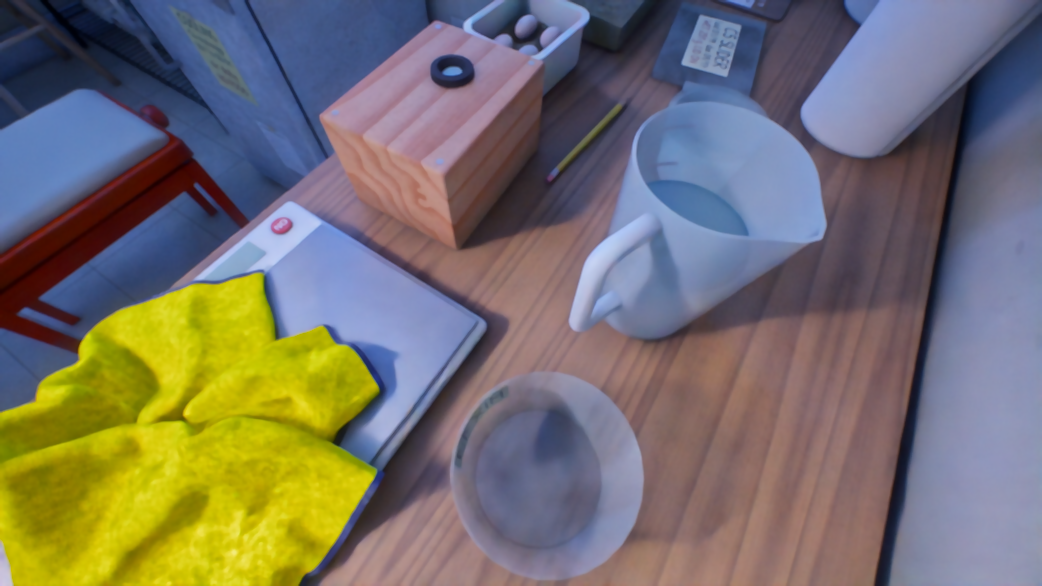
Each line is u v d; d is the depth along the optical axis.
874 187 0.442
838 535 0.287
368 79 0.340
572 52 0.486
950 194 0.476
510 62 0.358
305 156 1.154
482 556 0.273
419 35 0.371
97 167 0.908
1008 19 0.329
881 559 0.305
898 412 0.329
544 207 0.412
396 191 0.350
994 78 0.525
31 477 0.232
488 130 0.324
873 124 0.425
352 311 0.326
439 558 0.272
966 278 0.381
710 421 0.320
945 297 0.392
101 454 0.248
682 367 0.339
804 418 0.324
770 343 0.352
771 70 0.531
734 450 0.310
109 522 0.254
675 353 0.345
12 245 0.841
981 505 0.261
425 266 0.375
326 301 0.329
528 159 0.436
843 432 0.320
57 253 0.923
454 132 0.315
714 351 0.347
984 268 0.367
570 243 0.393
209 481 0.243
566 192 0.422
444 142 0.310
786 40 0.563
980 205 0.418
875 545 0.285
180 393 0.276
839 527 0.289
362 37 1.067
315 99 1.041
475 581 0.267
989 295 0.346
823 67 0.538
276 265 0.342
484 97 0.335
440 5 1.207
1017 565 0.227
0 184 0.871
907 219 0.423
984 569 0.241
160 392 0.293
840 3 0.613
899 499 0.319
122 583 0.248
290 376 0.264
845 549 0.283
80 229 0.914
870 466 0.309
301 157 1.177
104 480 0.254
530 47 0.456
